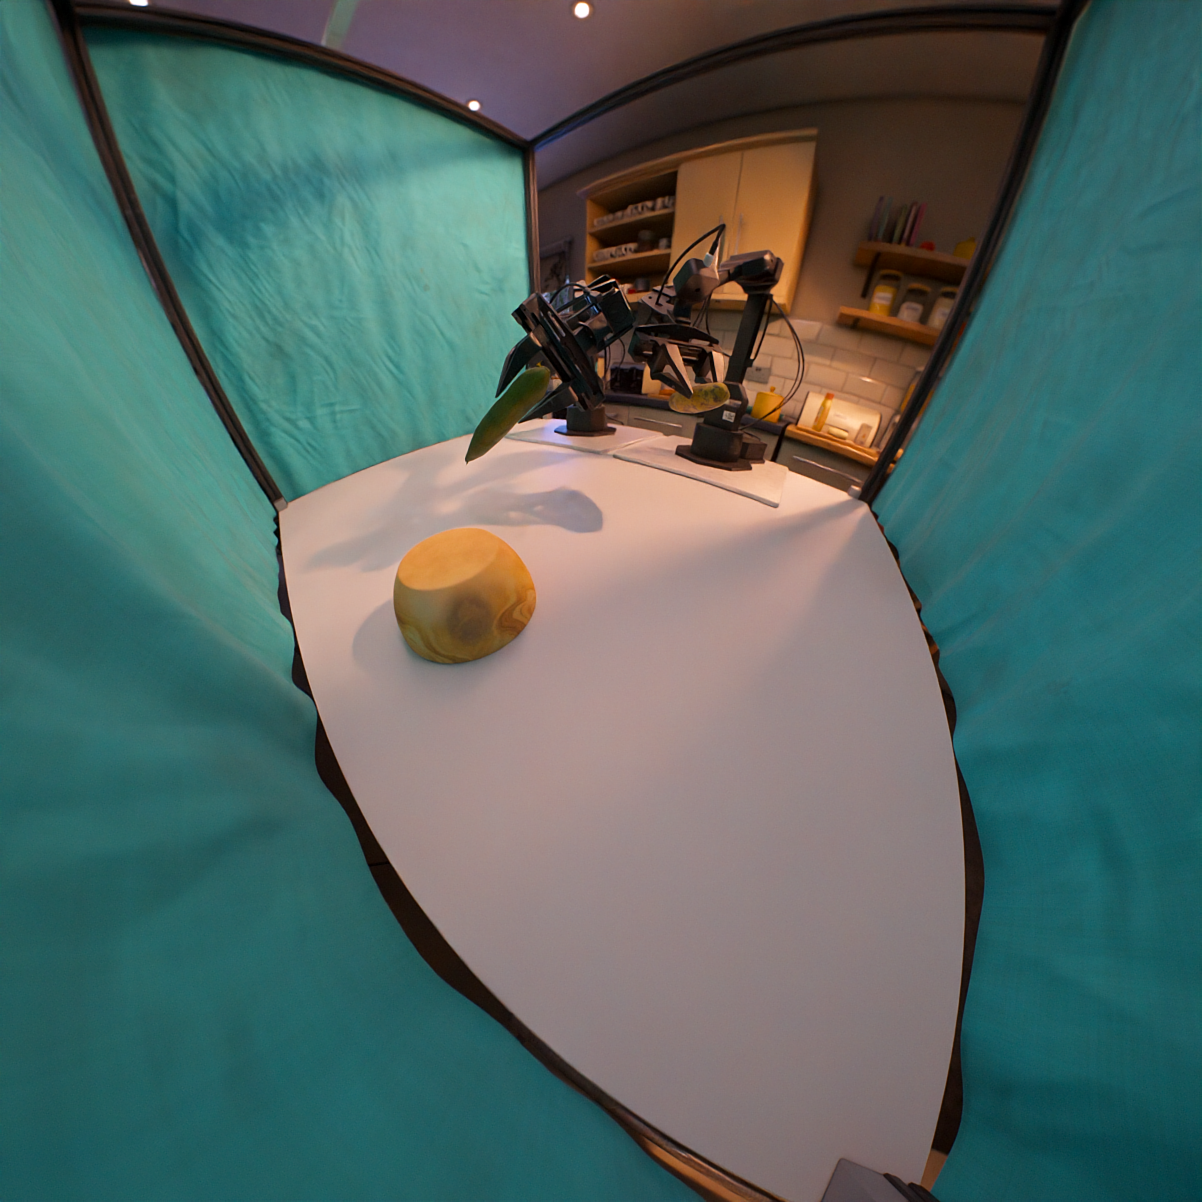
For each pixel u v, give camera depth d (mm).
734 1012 60
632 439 719
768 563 308
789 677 195
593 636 228
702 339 290
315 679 187
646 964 81
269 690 126
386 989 51
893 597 268
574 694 190
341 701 175
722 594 266
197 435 196
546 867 115
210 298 191
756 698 184
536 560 303
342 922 64
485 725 172
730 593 267
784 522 397
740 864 110
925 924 62
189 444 159
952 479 243
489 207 436
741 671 201
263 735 108
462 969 168
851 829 112
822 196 442
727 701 184
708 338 288
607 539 335
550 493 440
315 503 495
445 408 766
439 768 150
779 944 79
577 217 1024
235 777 69
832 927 78
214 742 73
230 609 139
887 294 516
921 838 96
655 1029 59
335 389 494
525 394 233
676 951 84
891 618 241
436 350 632
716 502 433
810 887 95
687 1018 61
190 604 99
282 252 233
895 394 780
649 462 553
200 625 90
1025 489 121
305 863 72
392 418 655
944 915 61
